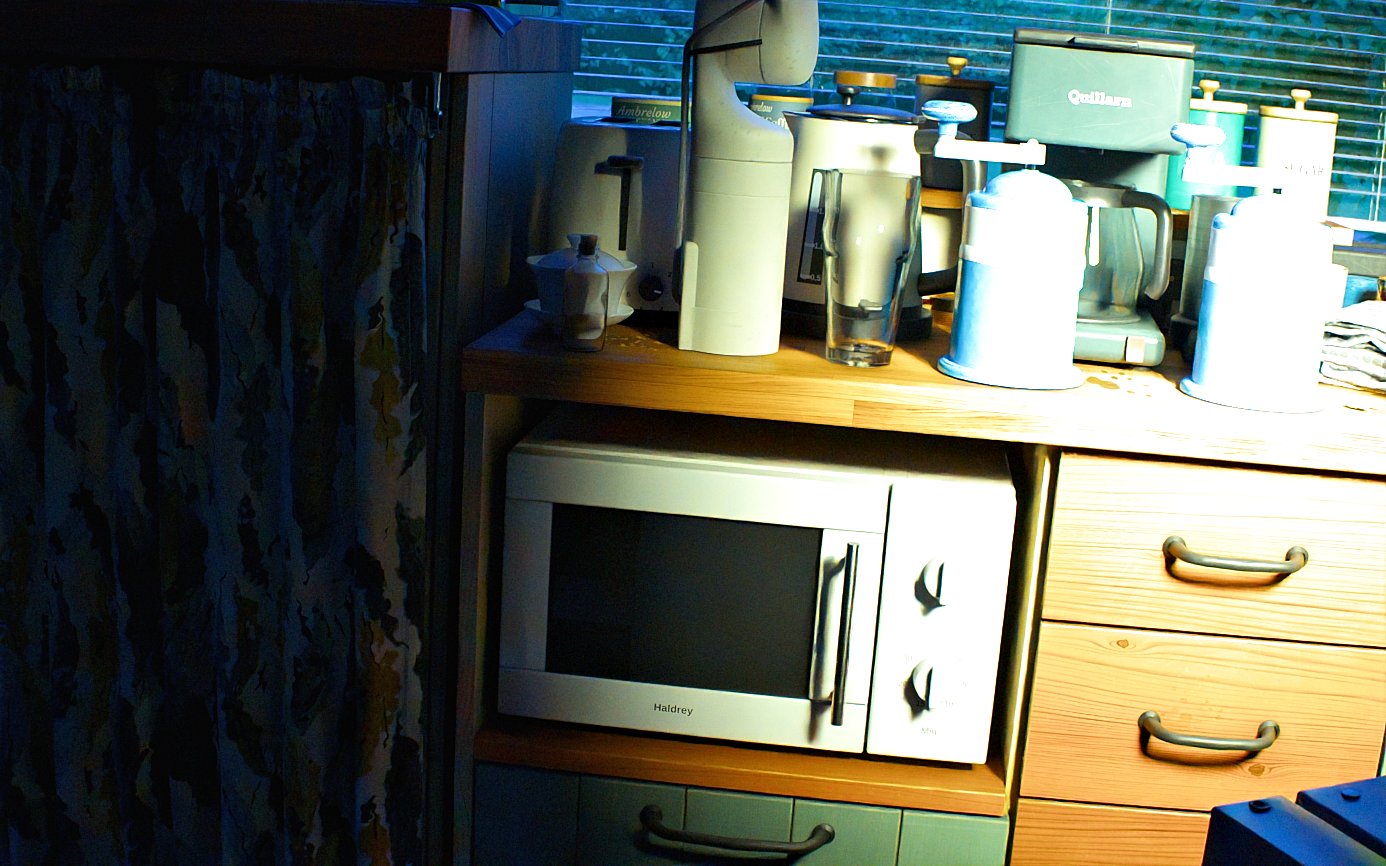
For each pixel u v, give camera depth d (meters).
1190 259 1.736
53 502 1.529
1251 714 1.491
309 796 1.573
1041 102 1.564
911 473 1.570
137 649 1.576
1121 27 1.957
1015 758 1.545
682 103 1.512
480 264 1.637
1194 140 1.449
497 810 1.592
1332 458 1.415
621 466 1.542
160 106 1.467
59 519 1.533
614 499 1.549
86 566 1.557
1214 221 1.477
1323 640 1.470
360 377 1.475
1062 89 1.559
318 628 1.543
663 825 1.543
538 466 1.551
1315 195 1.838
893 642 1.546
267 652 1.583
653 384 1.471
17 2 1.458
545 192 1.906
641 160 1.600
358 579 1.511
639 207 1.634
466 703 1.574
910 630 1.542
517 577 1.575
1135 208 1.722
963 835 1.544
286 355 1.493
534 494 1.557
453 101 1.503
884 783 1.544
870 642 1.549
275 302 1.514
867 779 1.549
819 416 1.460
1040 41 1.553
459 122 1.506
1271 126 1.841
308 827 1.579
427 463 1.573
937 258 1.930
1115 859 1.532
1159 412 1.425
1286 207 1.442
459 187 1.518
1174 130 1.461
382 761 1.550
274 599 1.576
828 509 1.528
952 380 1.487
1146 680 1.495
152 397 1.544
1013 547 1.735
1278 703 1.486
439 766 1.633
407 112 1.437
